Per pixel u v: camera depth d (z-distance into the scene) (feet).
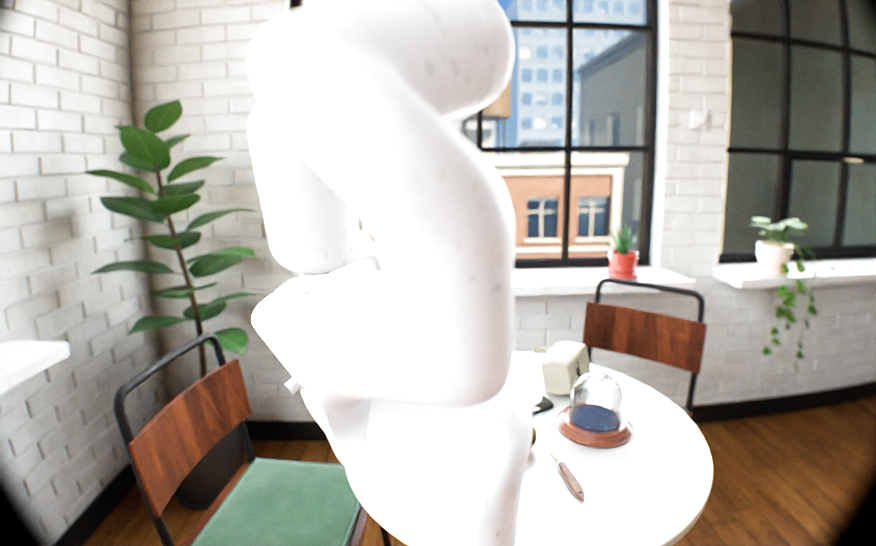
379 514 2.093
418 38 0.743
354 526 3.131
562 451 2.564
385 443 1.122
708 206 6.154
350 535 3.021
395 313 0.908
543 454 2.544
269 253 6.145
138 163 4.689
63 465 4.202
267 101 0.687
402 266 0.791
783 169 6.378
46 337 4.206
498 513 1.109
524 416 1.130
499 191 0.761
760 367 6.624
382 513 2.099
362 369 0.940
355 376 0.952
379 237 0.782
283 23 0.650
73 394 4.513
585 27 6.007
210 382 3.452
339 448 1.134
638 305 6.390
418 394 0.940
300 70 0.615
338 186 0.715
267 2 5.574
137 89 5.706
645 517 1.994
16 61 3.687
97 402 4.898
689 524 1.924
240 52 5.669
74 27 4.502
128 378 5.541
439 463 1.087
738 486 5.195
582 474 2.348
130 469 5.332
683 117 5.938
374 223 0.744
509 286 0.878
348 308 0.967
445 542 1.134
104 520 4.661
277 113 0.683
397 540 4.697
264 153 1.033
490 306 0.840
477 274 0.783
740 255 6.574
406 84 0.736
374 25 0.696
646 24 5.991
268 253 6.145
